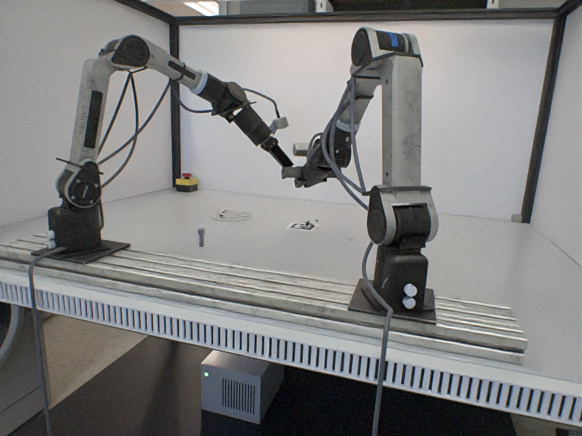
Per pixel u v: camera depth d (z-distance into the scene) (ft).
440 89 4.872
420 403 4.691
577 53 3.865
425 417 4.462
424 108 4.968
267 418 4.329
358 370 1.899
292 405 4.553
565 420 1.663
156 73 5.448
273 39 5.317
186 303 2.258
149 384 4.781
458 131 4.912
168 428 4.110
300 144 3.141
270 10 6.470
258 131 3.185
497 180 4.901
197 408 4.424
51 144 3.997
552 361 1.850
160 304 2.251
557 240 3.860
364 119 5.199
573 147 3.718
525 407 1.700
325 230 4.017
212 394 4.330
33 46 3.690
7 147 3.563
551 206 4.133
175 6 16.006
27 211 3.824
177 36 5.652
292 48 5.272
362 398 4.731
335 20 4.973
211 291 2.194
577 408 1.640
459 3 5.905
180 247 3.247
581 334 2.122
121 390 4.647
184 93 5.842
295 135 5.502
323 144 2.181
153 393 4.627
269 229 3.946
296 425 4.248
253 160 5.752
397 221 1.907
